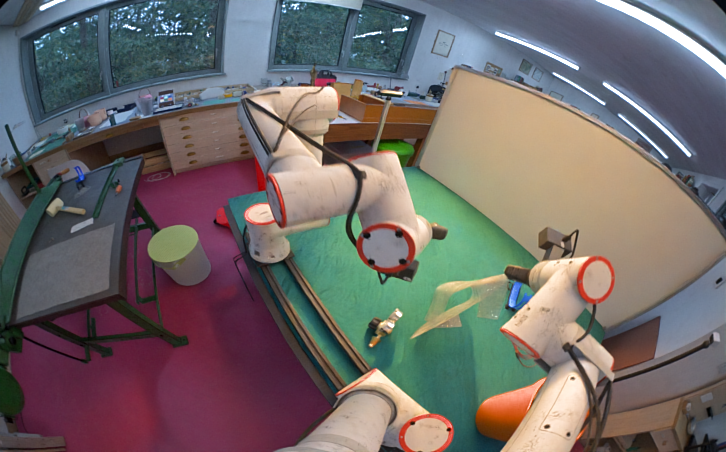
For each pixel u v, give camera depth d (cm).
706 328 35.6
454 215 129.7
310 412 100.4
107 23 80.4
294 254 93.0
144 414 71.6
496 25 224.5
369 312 80.1
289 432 89.2
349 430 21.7
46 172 114.2
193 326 122.5
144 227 145.6
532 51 304.3
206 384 98.9
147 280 135.4
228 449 72.9
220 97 200.5
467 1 152.2
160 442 62.0
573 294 25.2
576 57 169.1
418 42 304.6
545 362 27.0
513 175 111.1
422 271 97.1
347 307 80.3
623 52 68.6
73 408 48.8
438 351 72.3
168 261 114.3
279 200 25.4
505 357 72.1
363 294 85.1
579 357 21.4
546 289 28.6
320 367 63.5
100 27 77.4
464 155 131.3
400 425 35.9
